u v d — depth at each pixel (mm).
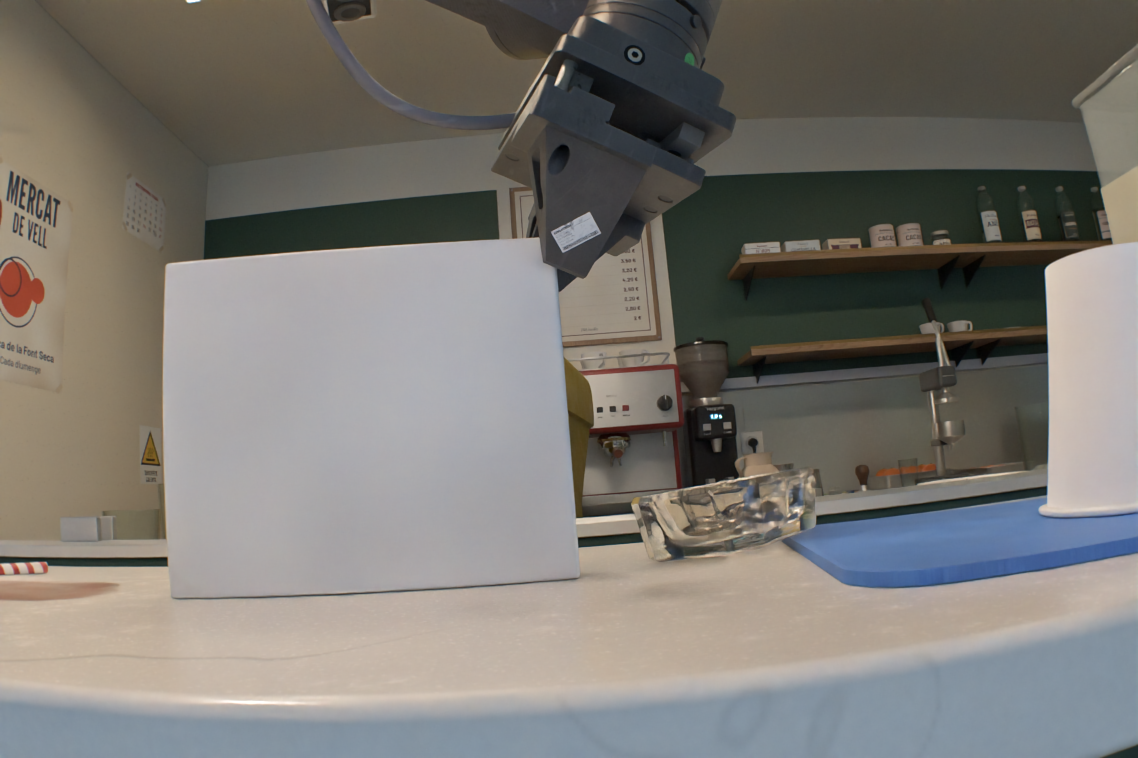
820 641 133
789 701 116
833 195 3075
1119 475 223
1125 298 231
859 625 143
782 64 2686
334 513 264
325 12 317
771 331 2989
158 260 2642
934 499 423
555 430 275
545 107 253
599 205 271
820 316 2999
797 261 2807
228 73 2416
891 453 2906
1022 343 2955
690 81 280
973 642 119
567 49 255
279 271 276
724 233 3048
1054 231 3060
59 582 312
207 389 267
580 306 2991
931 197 3077
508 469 272
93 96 2174
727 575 243
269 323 272
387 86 2652
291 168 3093
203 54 2276
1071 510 236
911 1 2269
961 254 2824
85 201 2152
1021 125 3138
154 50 2197
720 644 141
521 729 116
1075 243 2805
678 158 282
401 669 138
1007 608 136
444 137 3106
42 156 1909
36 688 117
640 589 229
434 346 276
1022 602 139
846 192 3077
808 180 3084
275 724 116
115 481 2252
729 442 2717
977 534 234
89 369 2153
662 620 173
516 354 278
